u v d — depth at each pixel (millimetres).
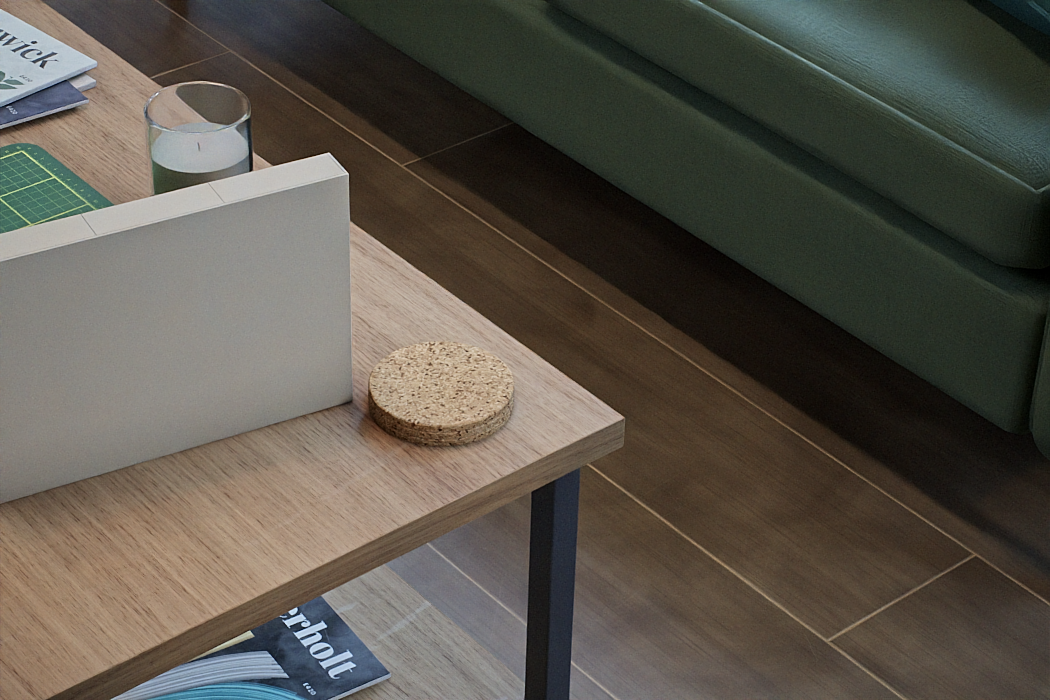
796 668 2116
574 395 1718
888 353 2211
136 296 1567
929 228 2139
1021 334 2071
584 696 2080
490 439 1674
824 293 2250
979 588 2208
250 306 1616
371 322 1784
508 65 2512
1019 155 2023
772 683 2099
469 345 1733
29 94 2022
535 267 2618
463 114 2882
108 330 1570
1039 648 2144
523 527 2262
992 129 2048
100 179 1937
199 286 1587
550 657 1810
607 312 2552
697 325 2537
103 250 1537
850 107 2122
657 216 2708
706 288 2594
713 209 2334
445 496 1622
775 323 2544
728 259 2641
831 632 2154
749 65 2206
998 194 2021
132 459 1635
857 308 2222
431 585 2192
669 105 2331
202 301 1595
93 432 1607
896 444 2380
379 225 2678
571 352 2492
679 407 2420
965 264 2102
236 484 1627
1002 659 2131
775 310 2563
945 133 2062
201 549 1571
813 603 2185
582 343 2505
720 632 2151
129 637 1502
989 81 2104
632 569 2217
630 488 2313
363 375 1731
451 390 1688
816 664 2120
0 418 1565
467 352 1726
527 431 1682
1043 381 2051
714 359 2488
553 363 2475
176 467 1640
